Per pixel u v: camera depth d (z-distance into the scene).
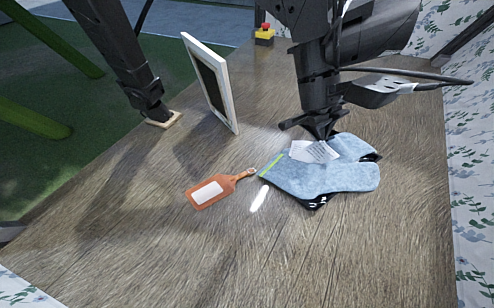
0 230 0.275
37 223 0.310
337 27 0.136
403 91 0.150
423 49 0.604
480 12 0.479
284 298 0.249
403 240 0.291
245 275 0.265
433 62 0.589
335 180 0.317
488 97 0.368
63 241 0.293
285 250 0.284
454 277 0.262
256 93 0.516
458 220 0.299
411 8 0.127
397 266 0.270
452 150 0.381
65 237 0.297
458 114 0.418
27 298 0.237
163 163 0.380
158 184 0.352
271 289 0.255
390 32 0.141
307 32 0.150
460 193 0.319
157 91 0.344
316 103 0.220
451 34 0.542
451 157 0.375
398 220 0.309
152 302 0.248
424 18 0.529
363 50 0.159
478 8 0.474
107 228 0.305
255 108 0.479
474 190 0.300
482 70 0.420
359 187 0.314
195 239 0.294
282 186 0.308
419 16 0.529
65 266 0.273
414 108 0.475
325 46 0.165
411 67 0.591
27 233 0.301
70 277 0.265
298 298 0.249
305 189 0.302
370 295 0.251
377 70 0.134
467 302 0.237
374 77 0.168
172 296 0.252
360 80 0.167
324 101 0.215
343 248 0.285
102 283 0.261
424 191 0.340
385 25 0.138
